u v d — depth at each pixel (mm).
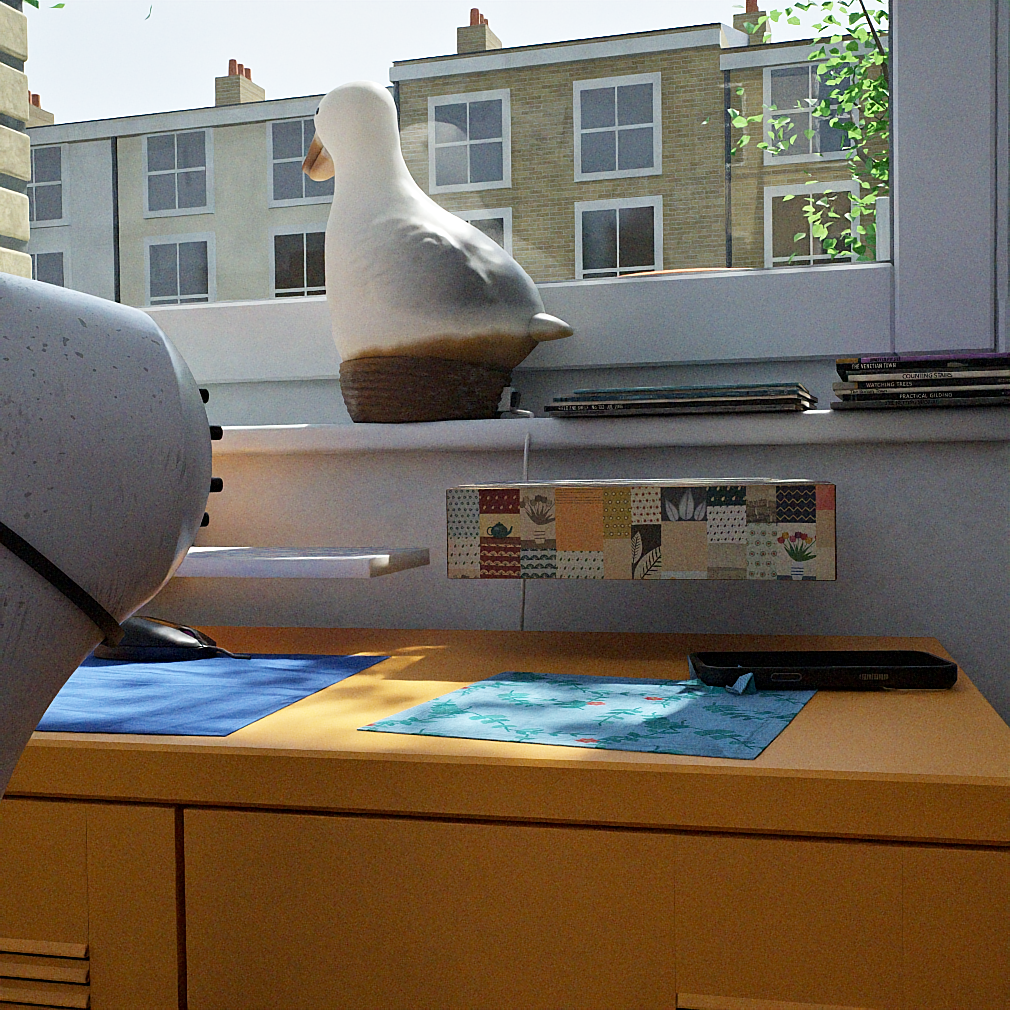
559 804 586
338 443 1174
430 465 1179
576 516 875
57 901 649
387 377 1145
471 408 1150
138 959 639
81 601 342
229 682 817
